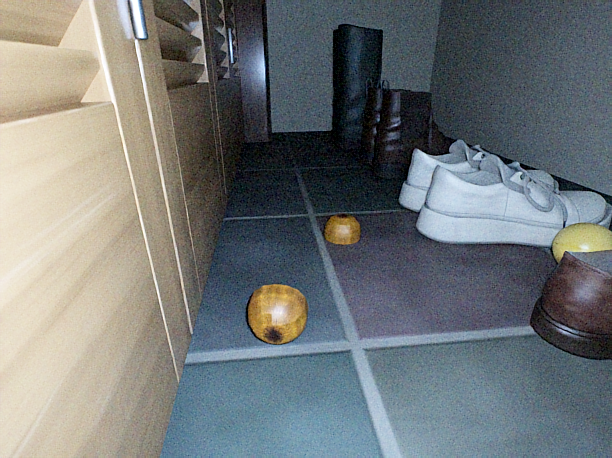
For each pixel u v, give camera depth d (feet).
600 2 2.135
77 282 0.419
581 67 2.294
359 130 3.356
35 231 0.349
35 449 0.331
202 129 1.298
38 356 0.343
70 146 0.419
